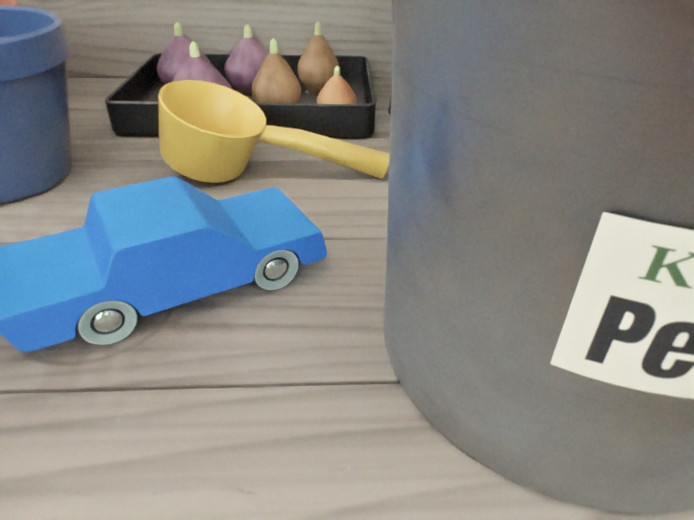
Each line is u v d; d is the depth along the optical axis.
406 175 0.168
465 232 0.147
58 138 0.348
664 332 0.127
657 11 0.094
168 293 0.237
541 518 0.177
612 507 0.174
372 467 0.192
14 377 0.225
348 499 0.182
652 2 0.094
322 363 0.233
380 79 0.577
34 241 0.248
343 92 0.444
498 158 0.129
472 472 0.191
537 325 0.144
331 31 0.548
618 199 0.115
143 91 0.503
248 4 0.530
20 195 0.343
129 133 0.434
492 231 0.140
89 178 0.376
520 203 0.129
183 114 0.381
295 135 0.361
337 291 0.275
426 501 0.182
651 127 0.104
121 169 0.389
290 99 0.447
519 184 0.127
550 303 0.138
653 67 0.099
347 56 0.541
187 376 0.226
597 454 0.160
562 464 0.168
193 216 0.236
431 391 0.194
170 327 0.251
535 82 0.114
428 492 0.184
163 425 0.206
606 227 0.119
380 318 0.258
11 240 0.311
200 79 0.432
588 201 0.118
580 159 0.115
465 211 0.144
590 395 0.148
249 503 0.180
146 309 0.236
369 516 0.177
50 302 0.212
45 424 0.205
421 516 0.177
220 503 0.180
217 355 0.236
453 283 0.160
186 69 0.432
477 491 0.185
